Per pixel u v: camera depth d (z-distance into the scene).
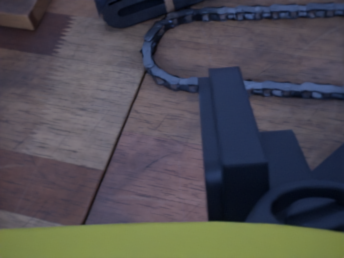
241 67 0.408
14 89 0.431
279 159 0.081
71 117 0.408
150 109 0.401
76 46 0.444
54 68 0.436
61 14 0.466
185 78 0.401
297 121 0.376
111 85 0.418
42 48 0.449
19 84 0.433
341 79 0.389
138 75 0.419
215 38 0.426
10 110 0.420
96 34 0.448
